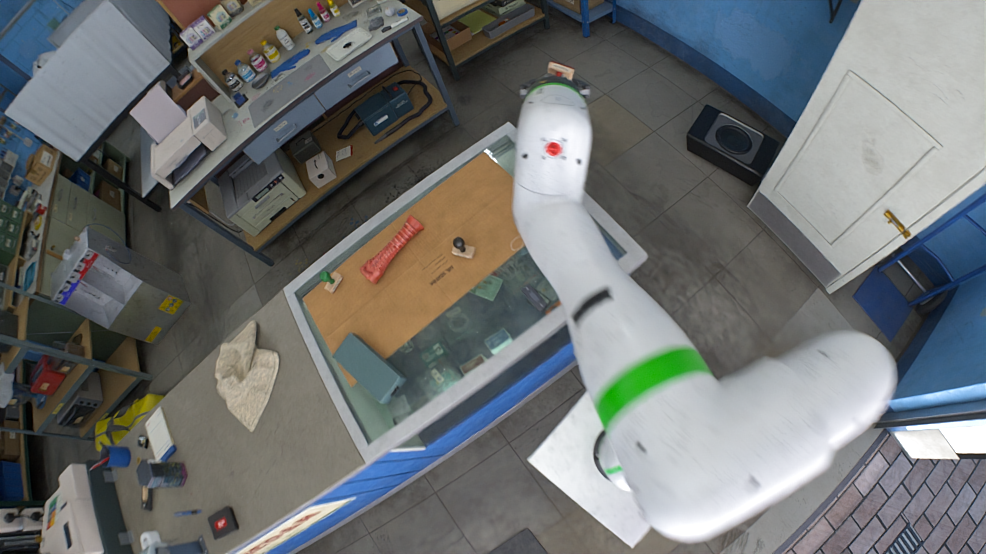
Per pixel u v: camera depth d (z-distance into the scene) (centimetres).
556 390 171.0
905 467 120.1
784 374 30.0
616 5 236.1
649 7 213.0
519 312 134.4
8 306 151.2
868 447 128.7
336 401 91.4
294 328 101.0
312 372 95.4
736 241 176.6
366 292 99.7
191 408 99.5
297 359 97.6
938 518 106.6
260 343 101.8
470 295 140.1
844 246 133.6
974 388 78.4
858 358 28.2
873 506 119.1
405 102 213.6
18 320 143.8
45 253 179.2
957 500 106.1
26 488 191.7
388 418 114.0
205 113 151.0
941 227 108.2
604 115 217.8
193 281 241.8
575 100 52.6
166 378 218.5
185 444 95.7
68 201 220.6
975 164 66.8
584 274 46.6
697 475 27.8
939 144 74.3
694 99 210.6
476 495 161.3
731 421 29.1
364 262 103.0
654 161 200.8
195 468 92.3
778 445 26.7
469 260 97.0
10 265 168.5
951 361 97.9
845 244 132.5
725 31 178.3
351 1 184.4
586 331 42.0
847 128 102.8
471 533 155.5
